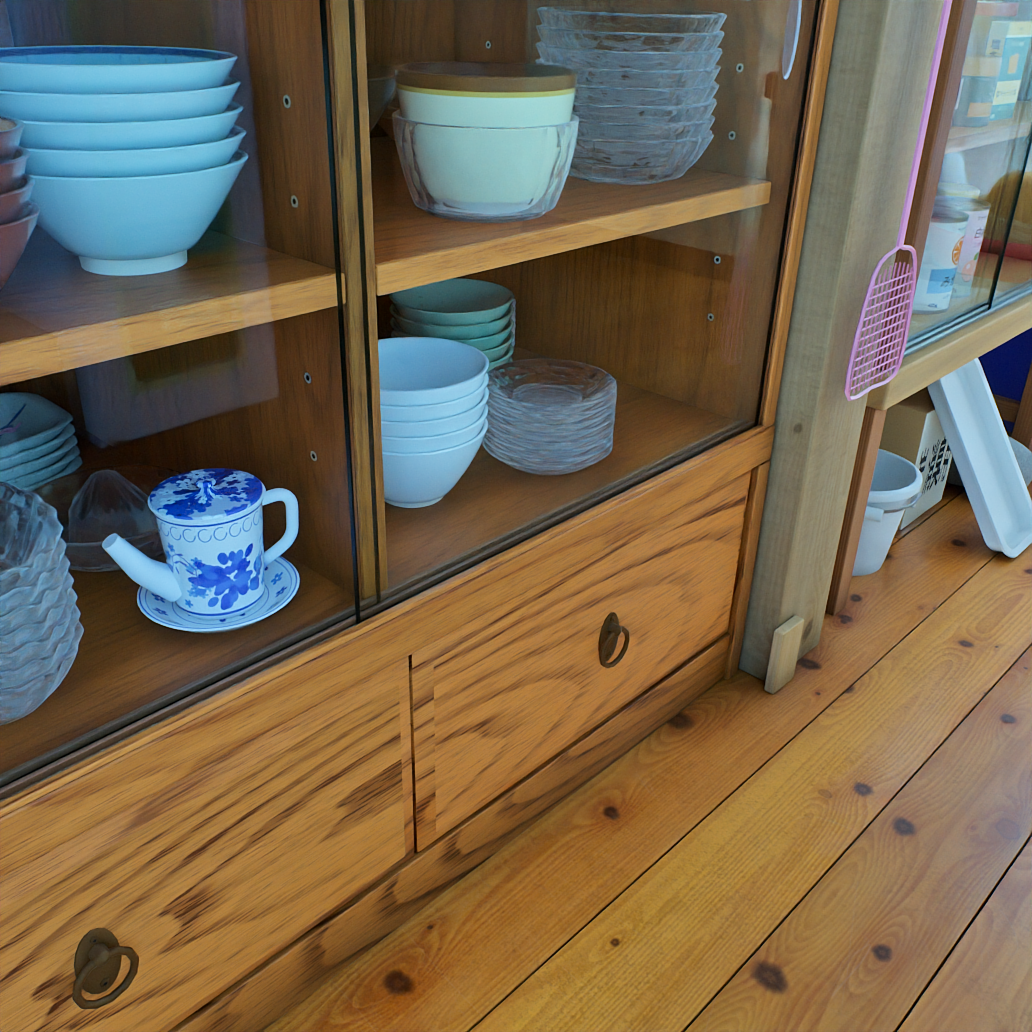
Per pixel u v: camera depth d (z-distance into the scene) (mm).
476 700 751
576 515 772
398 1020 717
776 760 965
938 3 826
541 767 865
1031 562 1309
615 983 747
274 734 616
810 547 1021
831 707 1038
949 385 1340
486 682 753
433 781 748
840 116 821
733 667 1072
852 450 1014
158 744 547
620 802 911
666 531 872
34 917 528
